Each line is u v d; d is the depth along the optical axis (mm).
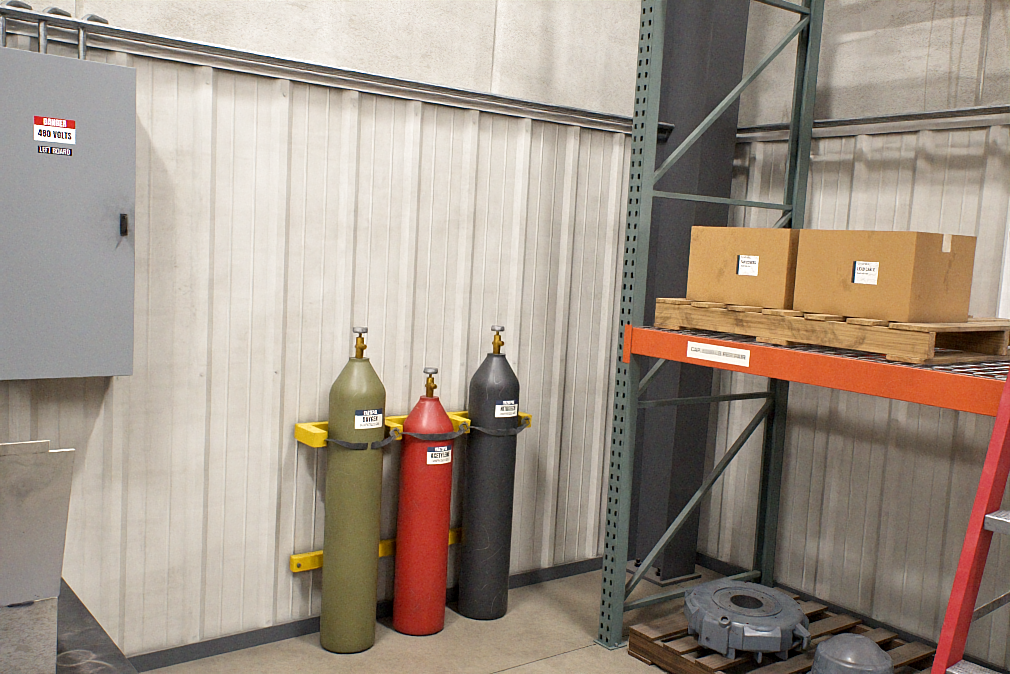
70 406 3462
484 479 4301
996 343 3349
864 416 4527
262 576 3979
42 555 1690
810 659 3875
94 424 3518
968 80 4256
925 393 2998
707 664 3767
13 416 3347
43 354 3174
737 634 3807
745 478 5081
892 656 3958
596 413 5030
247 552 3938
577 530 5052
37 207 3113
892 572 4434
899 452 4383
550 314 4768
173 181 3586
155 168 3542
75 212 3182
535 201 4628
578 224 4810
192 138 3610
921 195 4268
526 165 4546
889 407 4420
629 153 4963
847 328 3266
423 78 4344
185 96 3577
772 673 3723
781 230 3594
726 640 3812
